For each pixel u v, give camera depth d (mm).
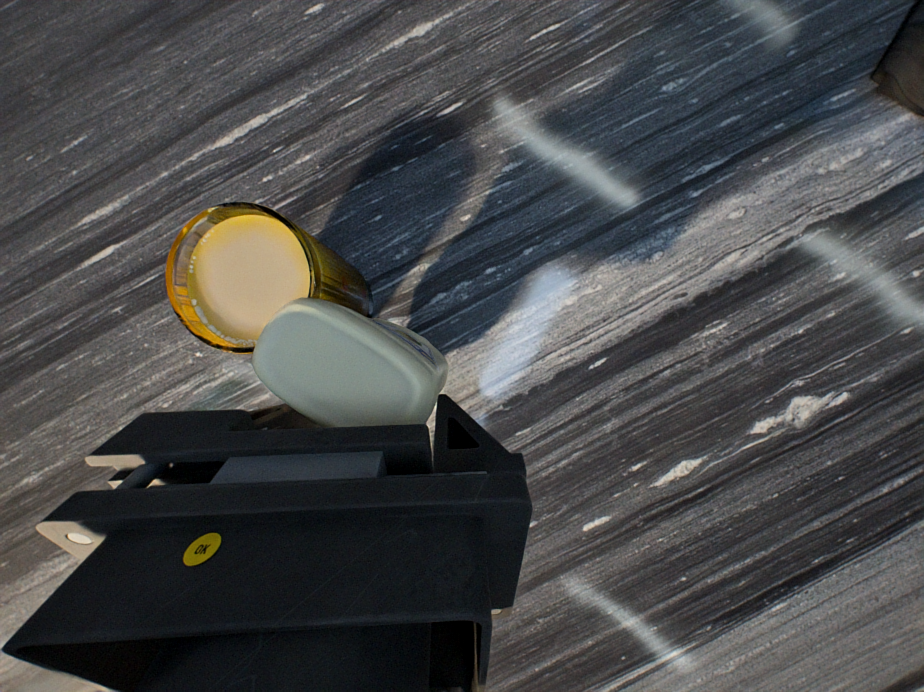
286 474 73
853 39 241
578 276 249
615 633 259
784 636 258
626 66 242
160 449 76
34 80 246
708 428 252
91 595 53
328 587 54
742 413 252
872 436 251
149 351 253
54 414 256
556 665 260
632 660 260
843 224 246
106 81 246
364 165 247
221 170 248
